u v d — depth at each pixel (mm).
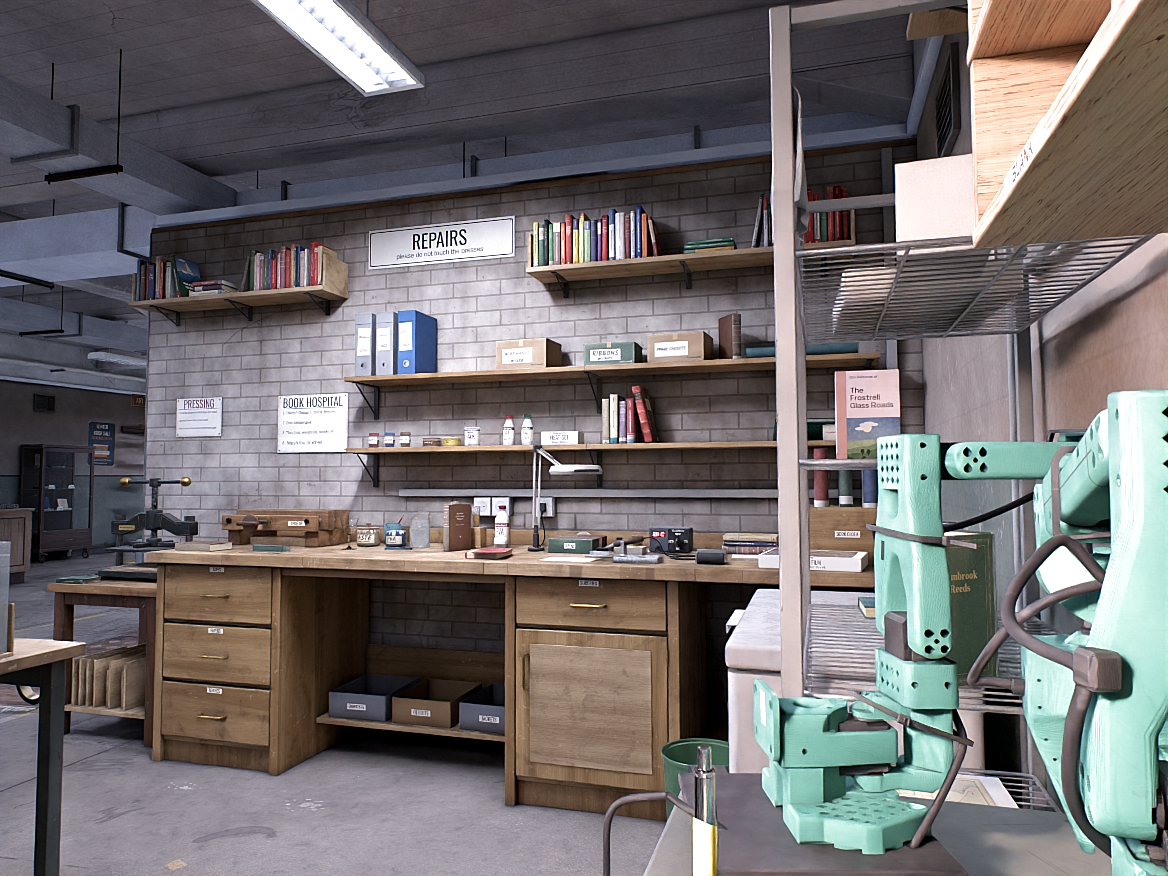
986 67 589
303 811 2903
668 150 3959
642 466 3589
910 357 3281
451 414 3881
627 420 3429
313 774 3264
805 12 972
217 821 2821
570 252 3538
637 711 2820
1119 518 249
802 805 497
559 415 3718
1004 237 569
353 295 4079
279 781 3190
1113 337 1157
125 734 3783
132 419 13520
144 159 4076
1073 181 461
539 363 3520
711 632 3461
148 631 3632
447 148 5078
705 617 3433
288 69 4087
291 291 3930
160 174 4173
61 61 4000
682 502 3527
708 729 3316
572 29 3732
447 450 3633
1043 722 383
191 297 4108
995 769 2026
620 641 2854
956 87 2322
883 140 3369
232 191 4687
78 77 4161
